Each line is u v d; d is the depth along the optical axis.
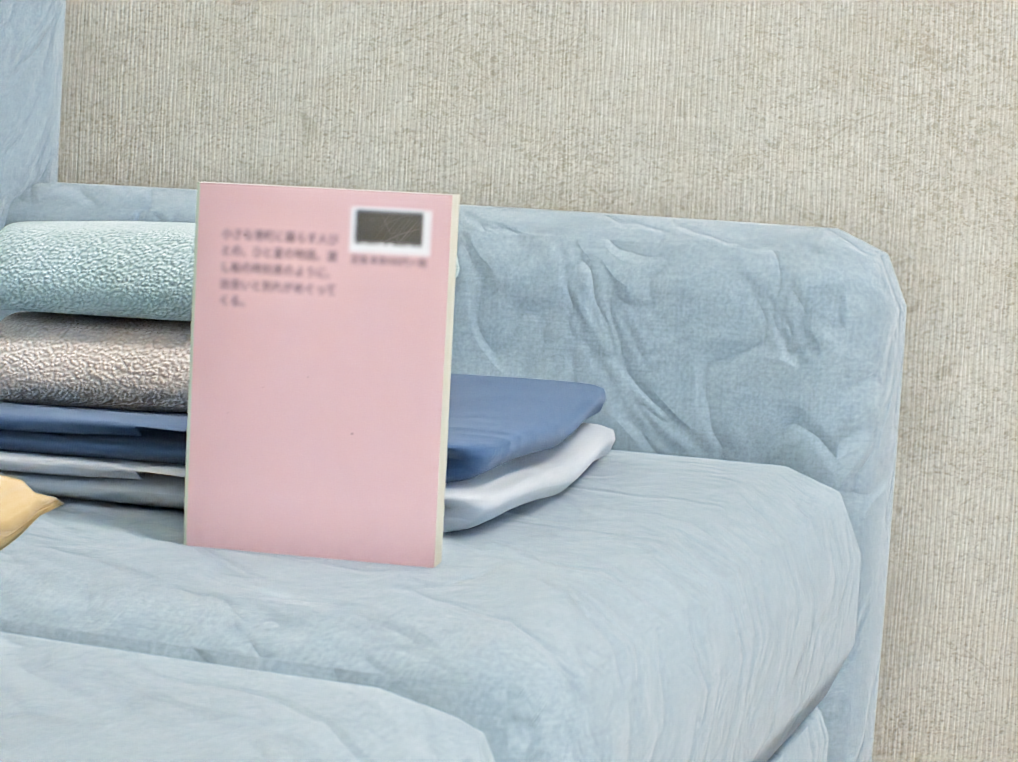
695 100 1.467
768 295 1.291
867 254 1.303
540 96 1.501
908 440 1.438
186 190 1.460
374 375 0.884
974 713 1.437
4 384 1.021
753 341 1.293
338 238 0.881
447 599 0.826
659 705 0.834
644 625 0.856
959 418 1.426
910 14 1.416
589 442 1.141
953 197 1.416
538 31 1.498
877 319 1.290
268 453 0.894
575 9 1.489
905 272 1.430
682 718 0.858
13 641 0.716
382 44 1.535
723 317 1.298
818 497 1.196
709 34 1.460
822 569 1.131
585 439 1.149
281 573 0.858
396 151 1.538
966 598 1.433
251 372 0.893
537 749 0.749
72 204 1.450
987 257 1.412
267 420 0.893
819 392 1.285
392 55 1.534
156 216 1.426
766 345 1.291
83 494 0.984
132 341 1.009
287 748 0.612
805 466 1.290
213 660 0.779
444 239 0.874
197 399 0.898
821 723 1.270
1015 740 1.429
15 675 0.672
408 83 1.531
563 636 0.802
